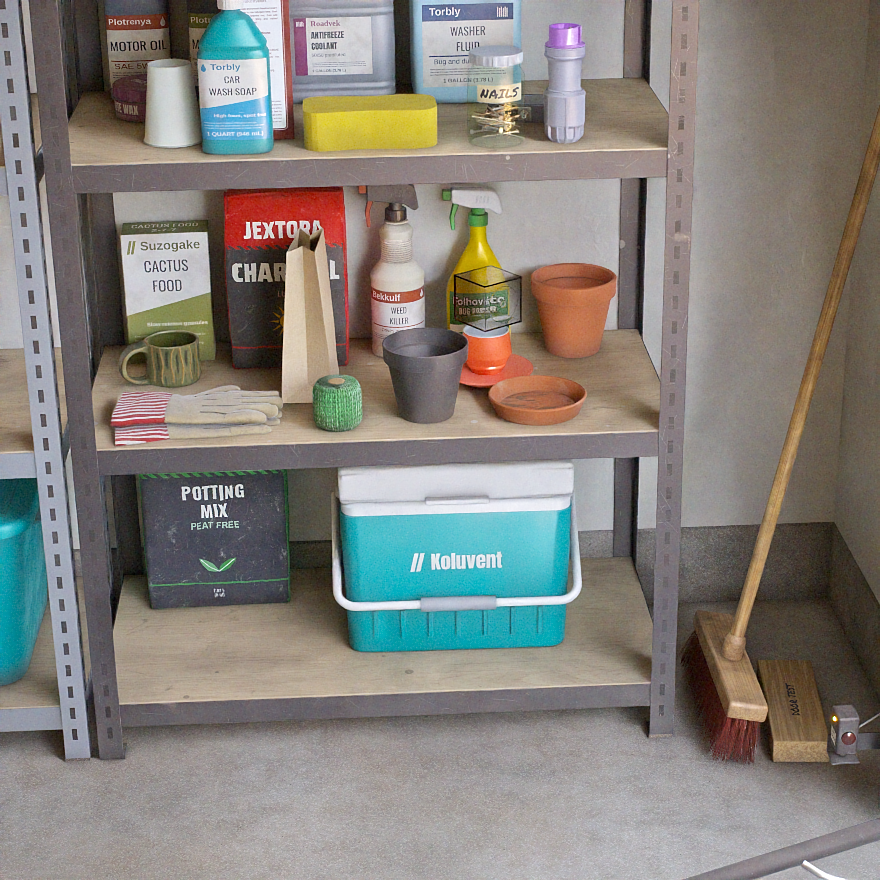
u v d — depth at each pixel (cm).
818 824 295.0
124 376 315.2
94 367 335.4
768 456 350.3
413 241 331.3
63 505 296.3
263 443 294.8
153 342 319.2
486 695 313.4
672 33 273.9
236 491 331.2
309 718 313.2
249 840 293.1
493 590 320.0
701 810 298.8
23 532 307.0
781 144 328.4
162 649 326.2
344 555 318.1
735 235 334.1
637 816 297.5
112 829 296.2
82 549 299.3
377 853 289.6
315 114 279.2
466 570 318.2
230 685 315.1
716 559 357.1
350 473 310.4
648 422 300.3
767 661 332.4
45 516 296.9
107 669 307.5
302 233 310.5
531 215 330.7
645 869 285.1
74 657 306.4
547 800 301.8
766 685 325.1
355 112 279.9
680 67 275.8
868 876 282.9
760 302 339.0
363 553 316.1
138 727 322.9
